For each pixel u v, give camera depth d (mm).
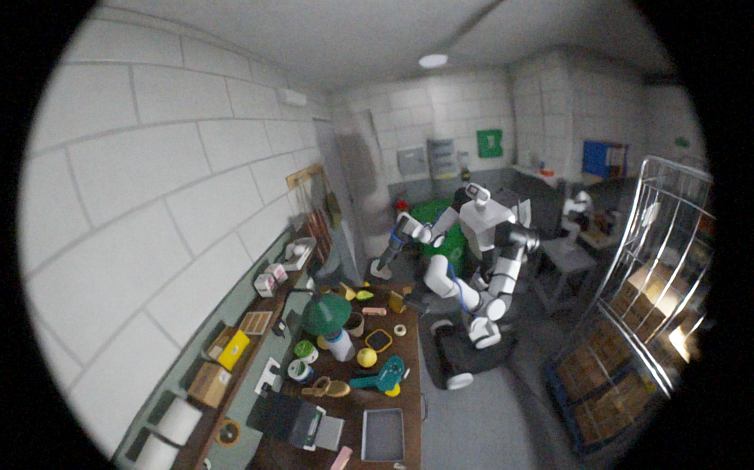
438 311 1859
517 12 550
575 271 1027
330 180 1962
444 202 2236
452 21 771
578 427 381
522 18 595
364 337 870
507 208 703
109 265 219
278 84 1048
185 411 218
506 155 2078
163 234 386
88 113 138
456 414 930
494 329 1175
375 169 2462
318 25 698
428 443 795
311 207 1381
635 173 852
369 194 2624
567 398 583
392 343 806
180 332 369
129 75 219
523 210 699
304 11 554
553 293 1281
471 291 608
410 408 520
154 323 302
